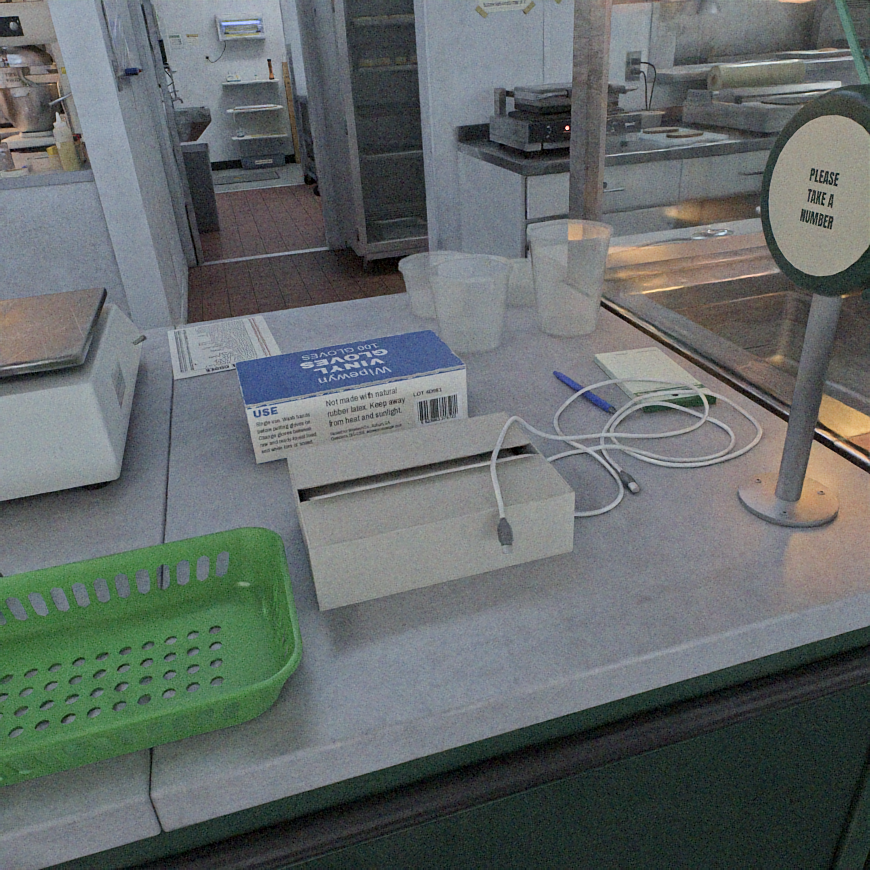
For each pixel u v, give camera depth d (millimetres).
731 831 706
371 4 4512
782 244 581
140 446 834
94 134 2726
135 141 3196
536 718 511
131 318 3090
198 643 548
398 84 4759
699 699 572
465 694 495
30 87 3453
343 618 566
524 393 900
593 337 1049
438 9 2818
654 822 659
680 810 663
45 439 702
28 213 2810
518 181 2508
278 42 8555
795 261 571
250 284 4568
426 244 4540
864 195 499
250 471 771
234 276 4749
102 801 439
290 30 7061
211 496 732
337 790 507
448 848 588
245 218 6345
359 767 481
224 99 8656
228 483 752
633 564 604
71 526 699
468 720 492
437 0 2803
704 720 558
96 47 2610
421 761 518
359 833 498
